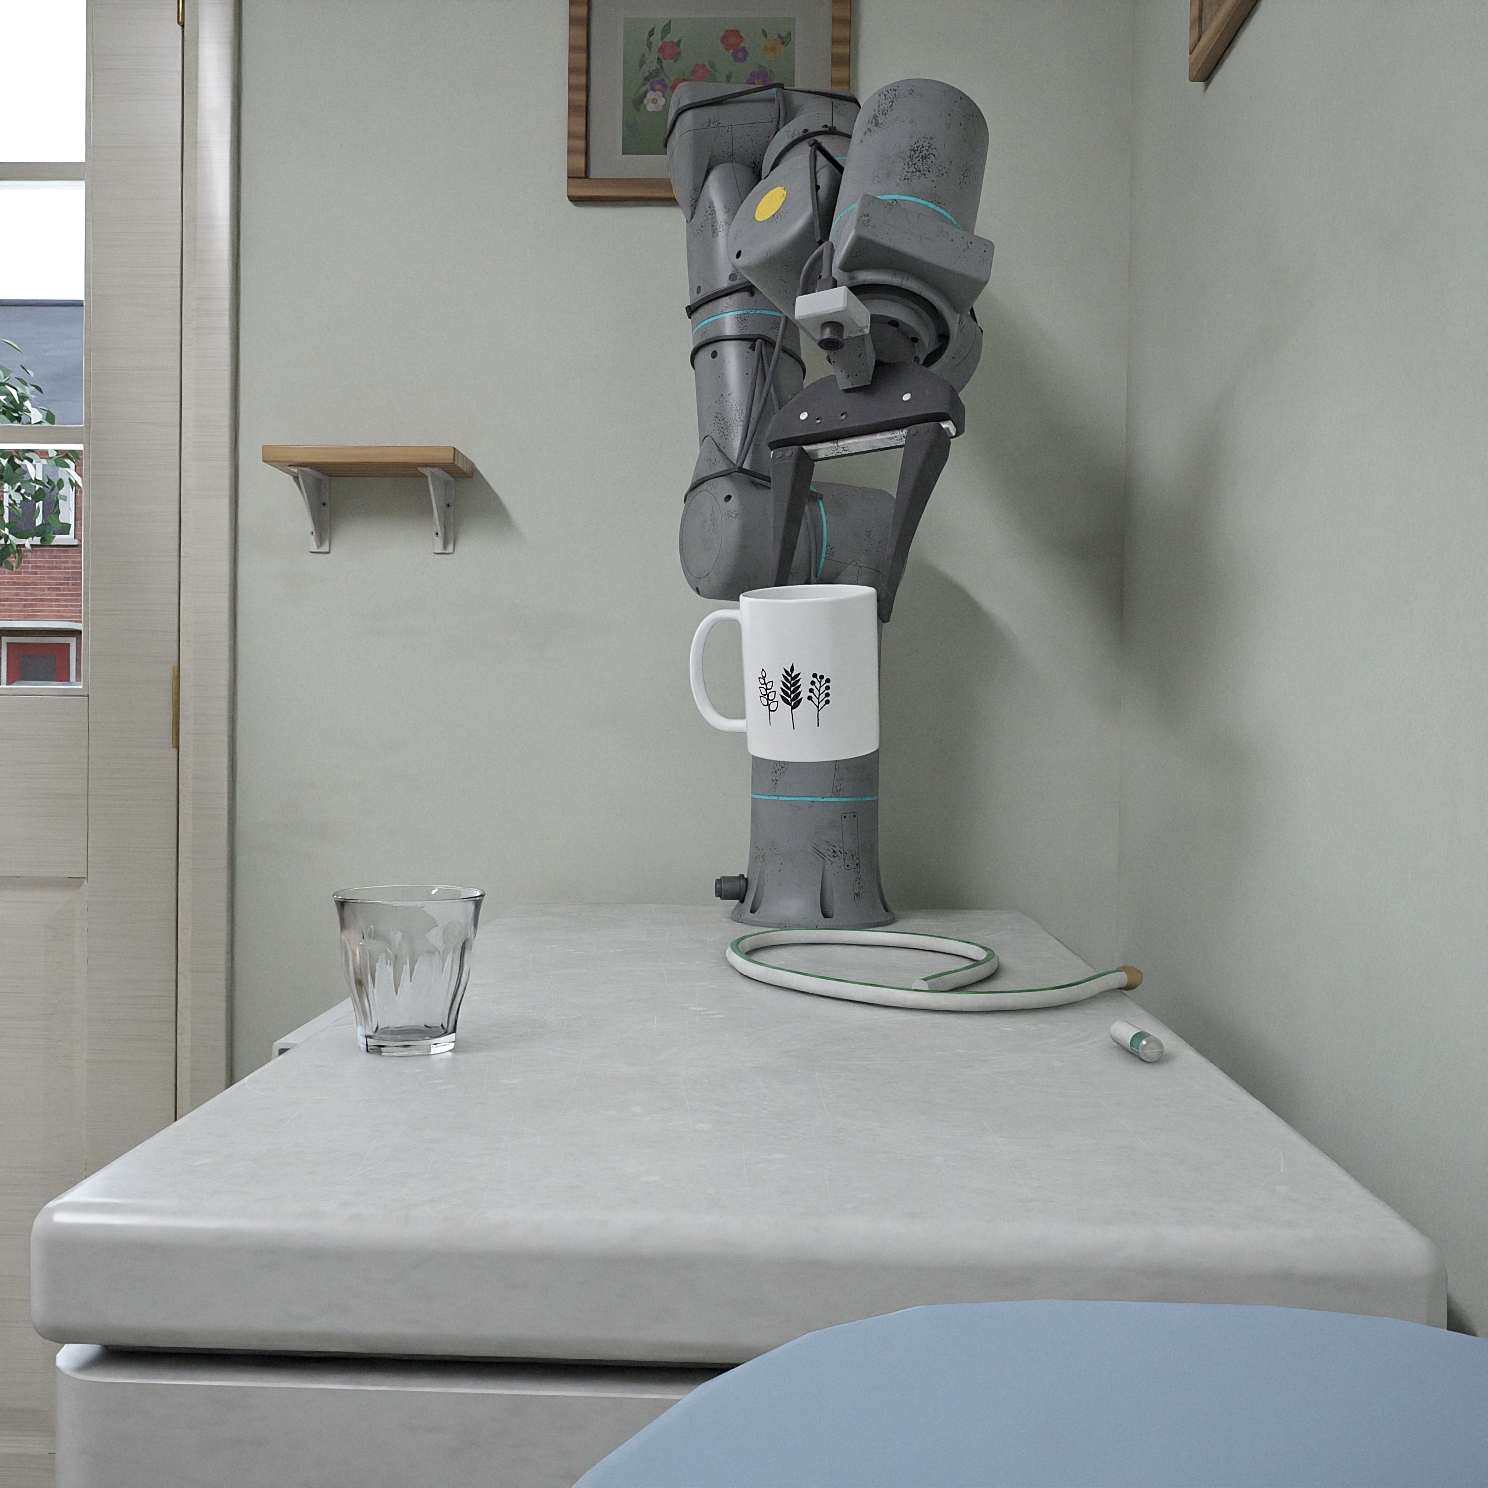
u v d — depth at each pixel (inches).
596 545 62.57
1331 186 38.13
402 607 62.92
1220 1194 23.43
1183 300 52.73
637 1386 22.02
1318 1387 13.95
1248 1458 12.57
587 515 62.57
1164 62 56.02
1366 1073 34.96
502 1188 23.23
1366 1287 21.34
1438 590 31.42
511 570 62.72
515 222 62.46
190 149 62.38
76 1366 22.44
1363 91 36.04
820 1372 14.13
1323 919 37.94
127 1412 22.03
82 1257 22.01
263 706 63.20
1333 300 37.86
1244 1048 44.38
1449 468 30.97
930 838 62.28
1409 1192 32.44
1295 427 40.62
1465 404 30.27
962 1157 25.26
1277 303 42.31
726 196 54.71
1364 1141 35.02
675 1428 12.96
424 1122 27.00
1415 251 32.85
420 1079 30.25
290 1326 21.91
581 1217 22.09
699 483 53.87
